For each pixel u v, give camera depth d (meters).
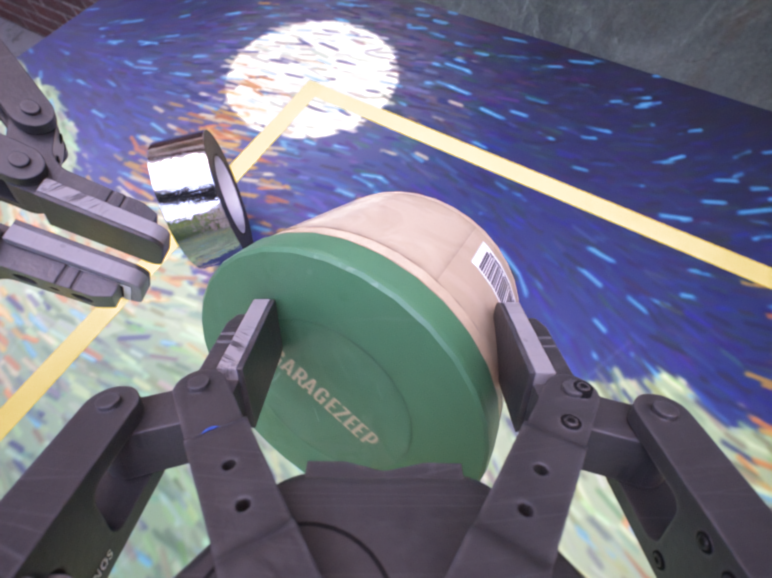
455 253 0.143
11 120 0.130
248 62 0.589
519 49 0.582
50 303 0.432
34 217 0.481
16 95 0.129
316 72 0.575
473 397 0.116
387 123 0.528
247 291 0.140
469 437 0.125
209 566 0.065
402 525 0.071
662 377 0.378
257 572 0.056
